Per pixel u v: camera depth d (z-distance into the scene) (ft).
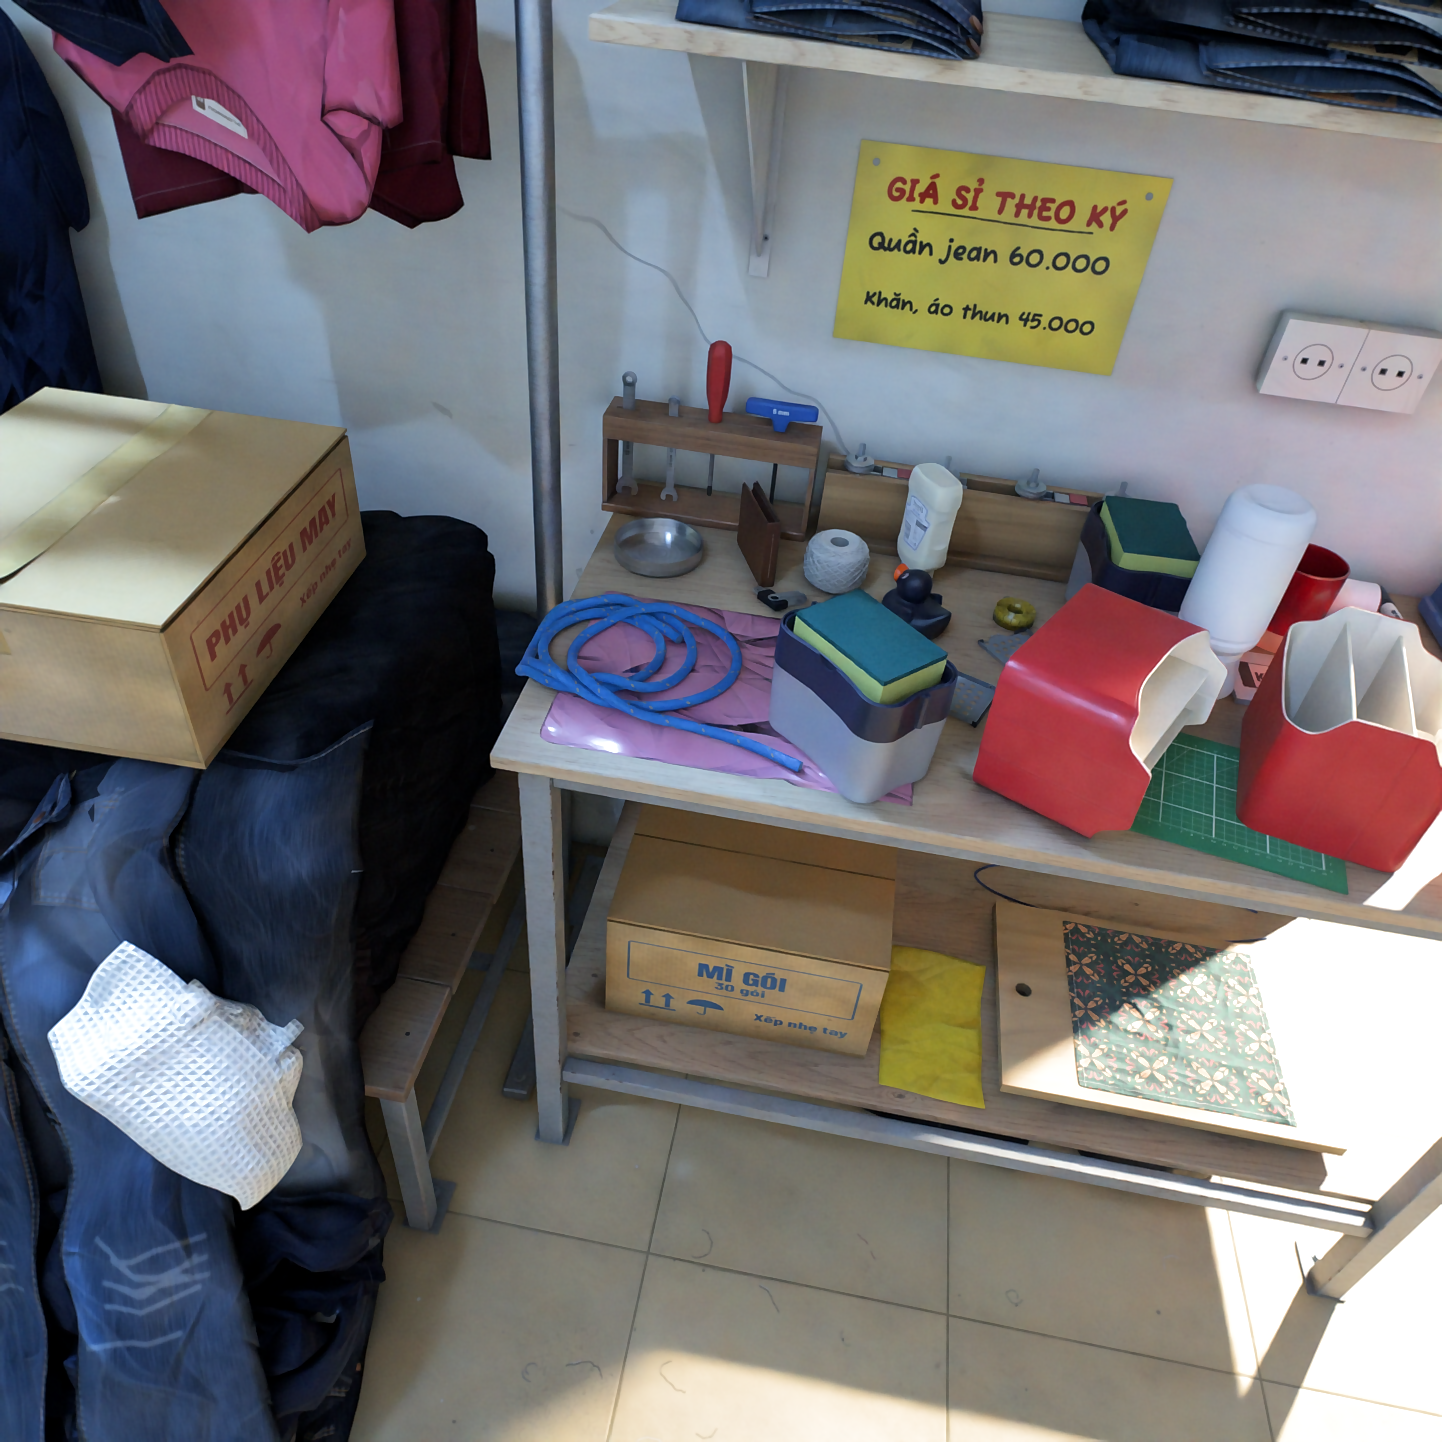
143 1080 3.077
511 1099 5.212
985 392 4.416
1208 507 4.570
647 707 3.613
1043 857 3.306
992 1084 4.746
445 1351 4.347
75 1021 3.136
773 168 4.009
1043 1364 4.495
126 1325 3.264
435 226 4.355
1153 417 4.370
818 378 4.492
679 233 4.219
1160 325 4.145
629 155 4.071
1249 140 3.721
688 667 3.792
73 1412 3.501
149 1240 3.263
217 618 3.134
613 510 4.637
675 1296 4.582
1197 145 3.755
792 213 4.106
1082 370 4.292
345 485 3.867
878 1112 5.273
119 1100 3.043
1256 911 5.648
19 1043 3.144
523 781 3.561
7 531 3.136
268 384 4.927
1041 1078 4.661
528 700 3.636
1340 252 3.891
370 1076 3.890
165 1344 3.276
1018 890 5.642
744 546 4.430
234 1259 3.429
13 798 3.483
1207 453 4.426
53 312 4.334
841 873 4.748
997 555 4.533
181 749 3.151
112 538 3.153
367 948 3.830
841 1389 4.361
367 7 2.848
